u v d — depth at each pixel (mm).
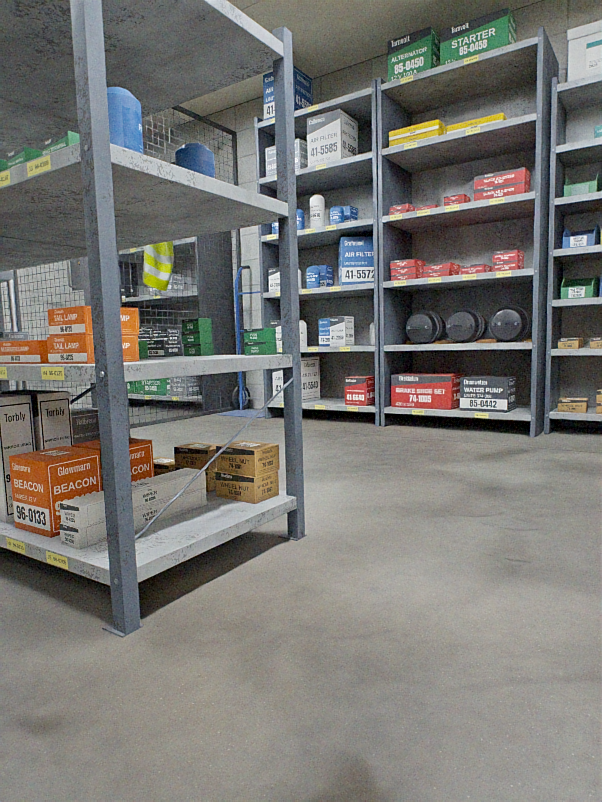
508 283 3218
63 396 1405
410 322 3371
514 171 2820
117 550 985
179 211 1292
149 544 1132
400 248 3439
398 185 3377
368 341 3842
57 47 1258
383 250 3239
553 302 2868
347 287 3389
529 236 3187
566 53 2988
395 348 3255
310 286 3590
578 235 3002
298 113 3447
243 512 1332
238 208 1279
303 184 3718
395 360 3446
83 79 897
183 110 3819
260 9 3043
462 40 2887
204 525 1243
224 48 1283
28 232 1475
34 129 1724
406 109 3399
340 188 3833
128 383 4781
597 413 2835
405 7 3059
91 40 892
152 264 3520
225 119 4339
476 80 3038
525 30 3086
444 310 3516
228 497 1449
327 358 4045
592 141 2689
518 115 3148
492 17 2794
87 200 925
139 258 4854
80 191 1104
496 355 3366
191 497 1356
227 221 1410
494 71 2939
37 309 4455
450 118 3362
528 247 3196
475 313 3194
